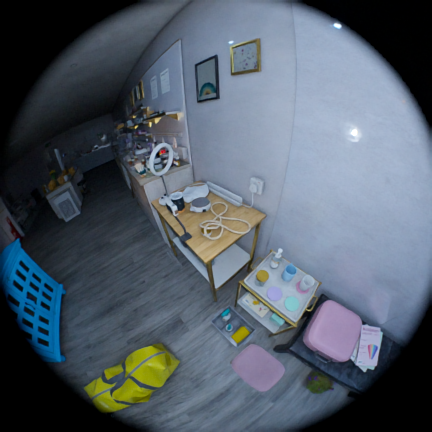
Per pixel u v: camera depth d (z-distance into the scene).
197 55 0.634
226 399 0.507
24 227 2.062
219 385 0.607
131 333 0.891
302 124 0.504
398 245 0.323
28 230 1.943
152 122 1.532
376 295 0.451
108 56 0.740
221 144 0.962
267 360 0.626
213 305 1.158
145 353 0.584
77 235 1.856
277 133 0.628
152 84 1.173
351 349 0.362
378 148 0.297
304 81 0.378
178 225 0.894
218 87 0.701
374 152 0.317
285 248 0.939
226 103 0.742
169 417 0.339
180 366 0.723
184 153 1.293
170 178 1.291
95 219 2.198
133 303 1.127
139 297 1.185
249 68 0.501
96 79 1.174
